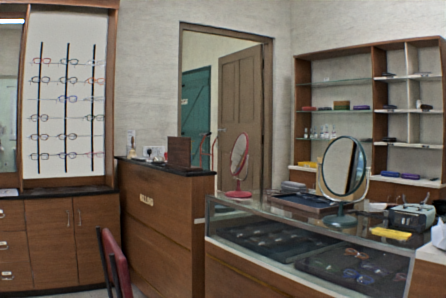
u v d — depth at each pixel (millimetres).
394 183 2631
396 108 2827
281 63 3884
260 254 1613
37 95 2554
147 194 2386
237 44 4762
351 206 1510
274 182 3914
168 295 2186
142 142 3099
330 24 3455
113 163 2733
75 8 2699
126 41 2963
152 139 3147
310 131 3573
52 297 2400
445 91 2288
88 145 2800
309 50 3720
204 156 5508
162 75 3161
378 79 2789
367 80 3032
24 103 2502
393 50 2866
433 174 2595
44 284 2353
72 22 2653
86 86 2761
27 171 2543
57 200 2406
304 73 3651
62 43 2627
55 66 2613
